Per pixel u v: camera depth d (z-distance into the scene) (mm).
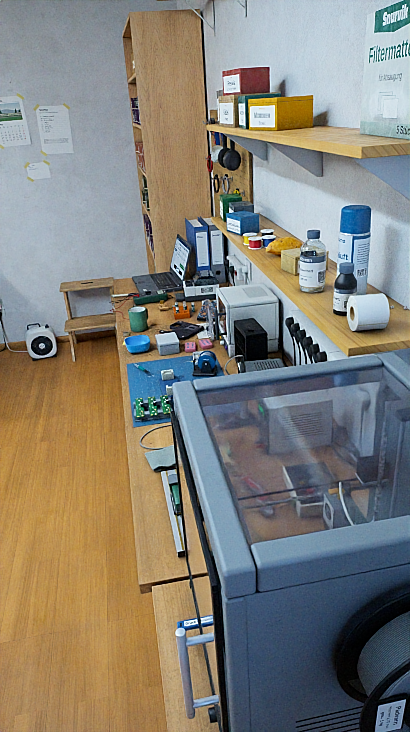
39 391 3562
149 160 2969
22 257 3958
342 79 1289
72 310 4202
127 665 1773
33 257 3972
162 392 1844
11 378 3764
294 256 1362
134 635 1872
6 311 4112
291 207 1780
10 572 2165
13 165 3680
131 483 1422
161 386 1879
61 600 2026
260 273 2291
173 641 996
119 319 2533
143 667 1763
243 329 1881
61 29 3391
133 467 1485
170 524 1274
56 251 3983
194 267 2939
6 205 3783
